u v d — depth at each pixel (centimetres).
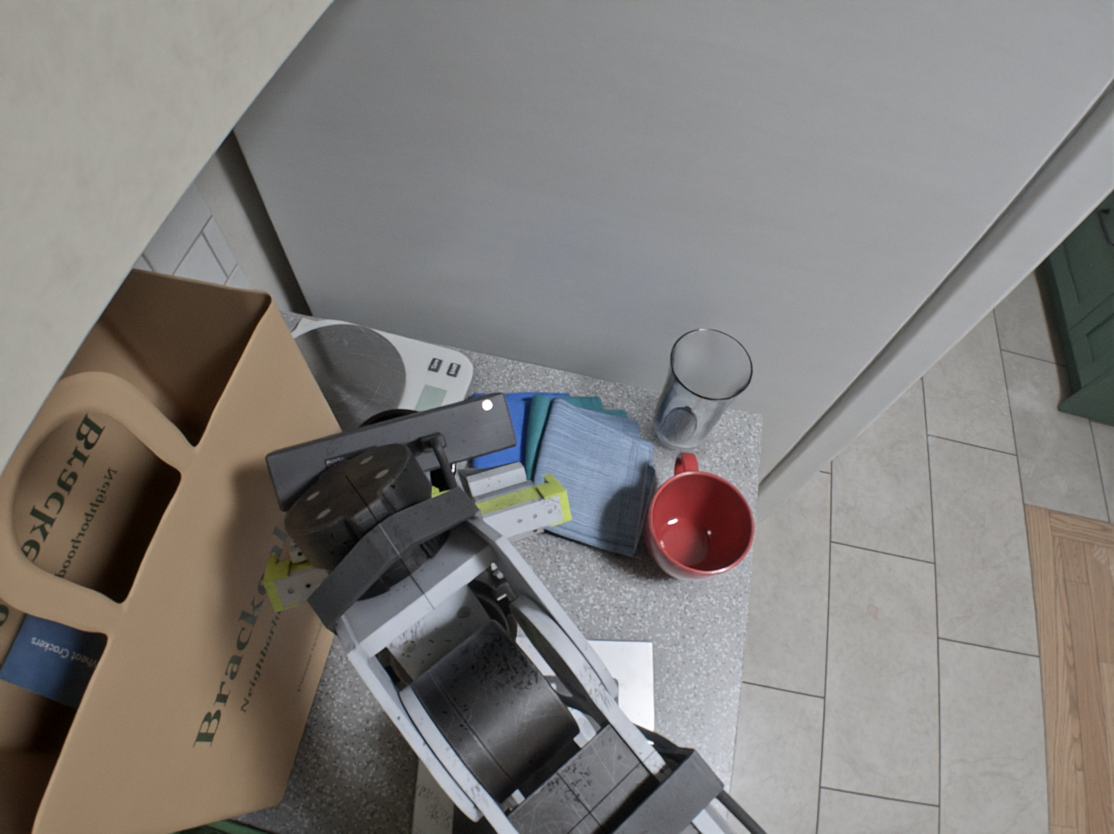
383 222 63.4
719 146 47.7
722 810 54.1
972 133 41.6
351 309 78.9
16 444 9.5
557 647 22.3
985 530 167.1
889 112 41.9
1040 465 178.2
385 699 20.8
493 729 20.9
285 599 35.2
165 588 30.3
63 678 37.3
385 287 73.2
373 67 47.6
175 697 32.7
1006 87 38.1
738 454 71.1
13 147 8.2
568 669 22.8
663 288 63.4
